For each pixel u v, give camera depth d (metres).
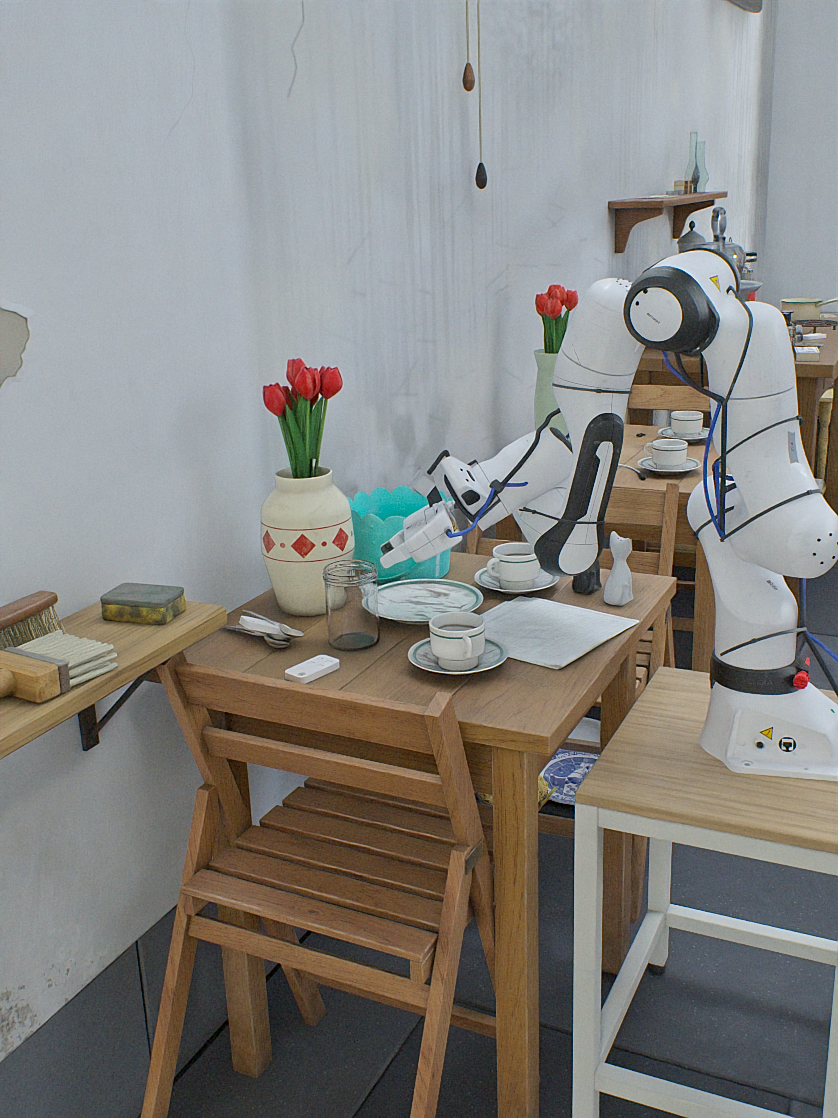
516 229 2.893
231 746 1.632
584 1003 1.694
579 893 1.643
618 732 1.764
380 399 2.337
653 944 2.031
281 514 1.796
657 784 1.612
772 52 5.572
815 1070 1.902
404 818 1.785
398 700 1.550
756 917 2.292
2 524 1.462
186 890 1.630
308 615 1.855
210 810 1.685
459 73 2.511
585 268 3.402
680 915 2.082
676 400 3.413
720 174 4.847
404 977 1.522
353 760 1.544
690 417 2.893
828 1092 1.566
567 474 1.713
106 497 1.631
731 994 2.083
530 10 2.830
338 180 2.105
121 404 1.640
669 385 3.659
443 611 1.845
